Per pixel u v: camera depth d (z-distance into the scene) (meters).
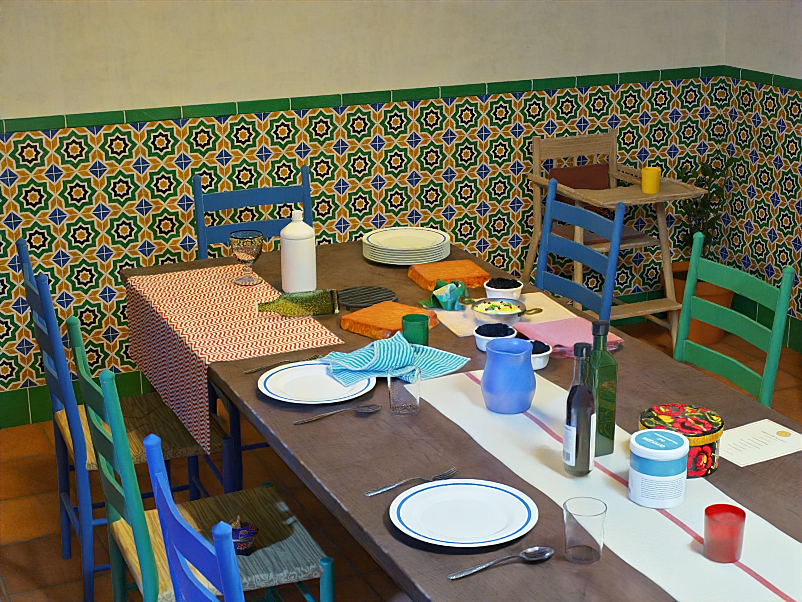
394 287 3.693
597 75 5.315
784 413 4.766
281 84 4.783
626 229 5.062
